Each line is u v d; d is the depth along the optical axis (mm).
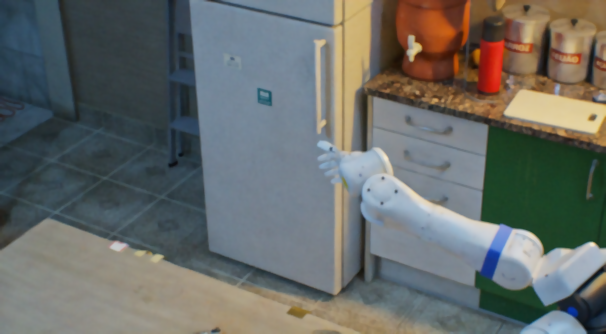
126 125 4994
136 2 4590
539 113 3262
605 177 3194
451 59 3493
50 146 4927
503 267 1983
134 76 4816
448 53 3438
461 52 3707
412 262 3776
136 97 4875
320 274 3806
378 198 2040
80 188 4588
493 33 3281
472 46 3751
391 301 3853
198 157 4815
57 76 5049
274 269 3926
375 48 3563
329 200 3611
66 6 4841
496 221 3491
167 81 4547
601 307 1688
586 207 3280
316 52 3266
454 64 3515
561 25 3442
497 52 3315
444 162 3492
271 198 3758
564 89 3435
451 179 3510
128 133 5013
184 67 4618
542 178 3317
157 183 4616
